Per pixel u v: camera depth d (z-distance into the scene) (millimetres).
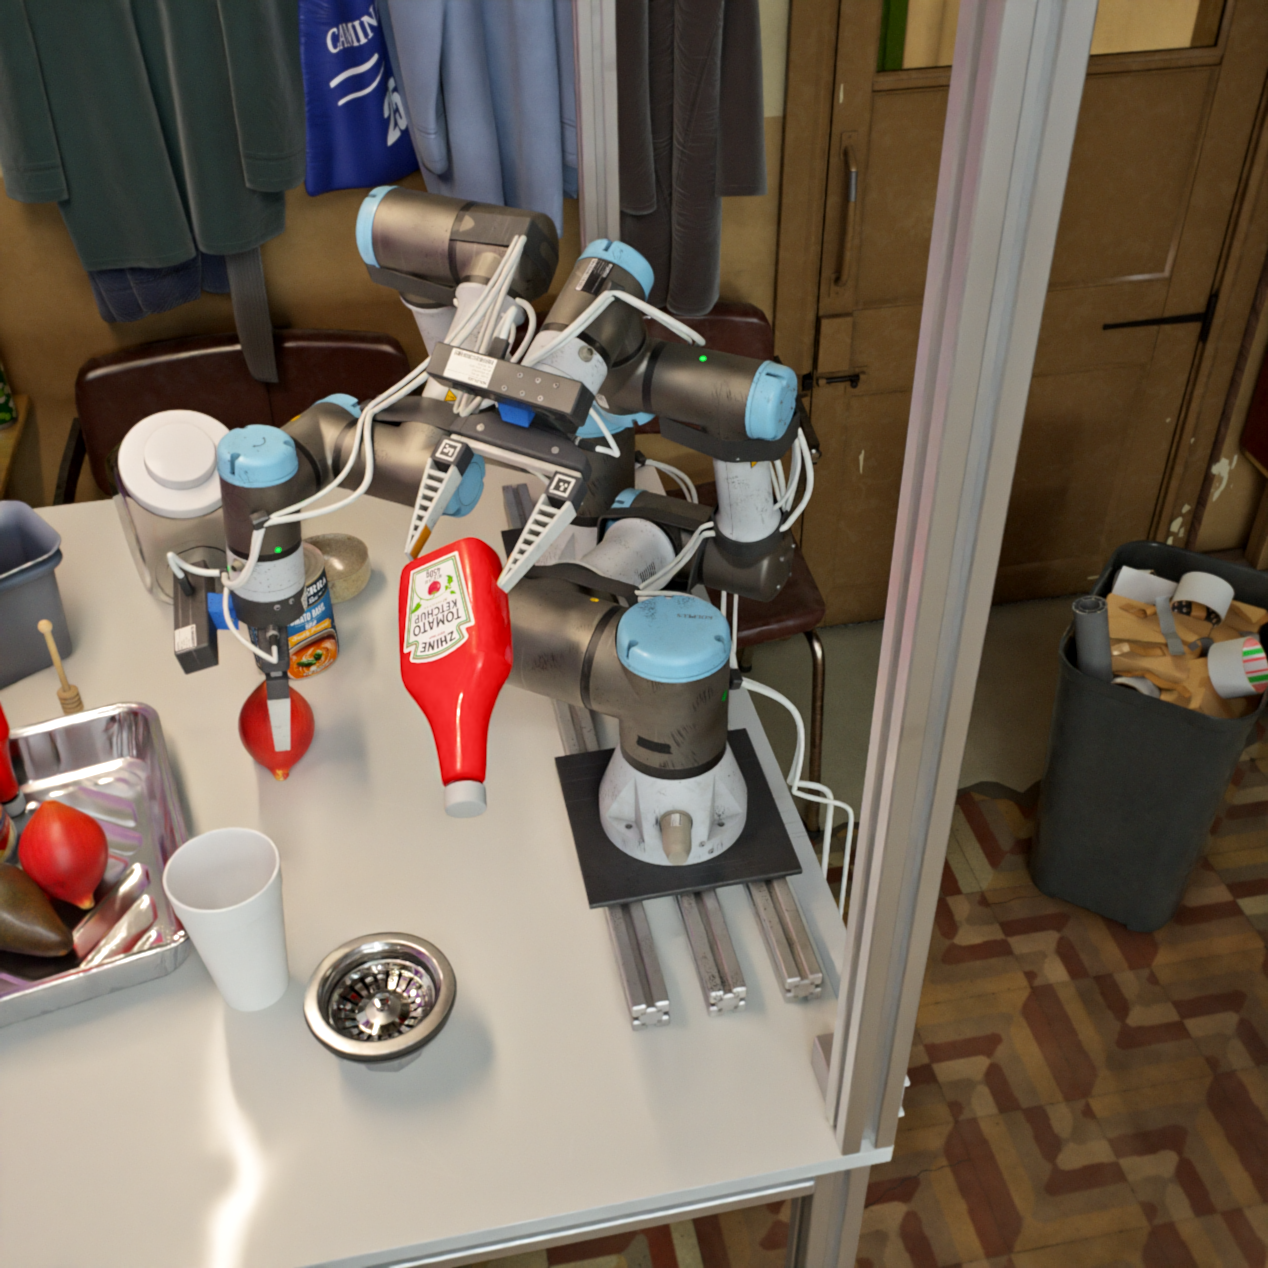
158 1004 1129
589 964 1154
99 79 1843
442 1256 1011
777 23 2146
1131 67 2297
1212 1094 2056
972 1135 2010
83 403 2188
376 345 2229
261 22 1860
